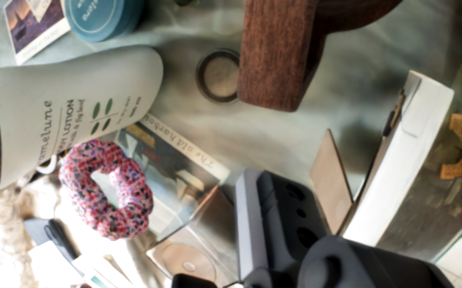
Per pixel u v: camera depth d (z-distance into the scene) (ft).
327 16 0.448
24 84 0.490
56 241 3.251
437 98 0.303
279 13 0.263
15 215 3.404
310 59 0.527
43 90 0.534
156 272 2.771
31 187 2.979
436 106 0.306
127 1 0.804
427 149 0.325
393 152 0.353
